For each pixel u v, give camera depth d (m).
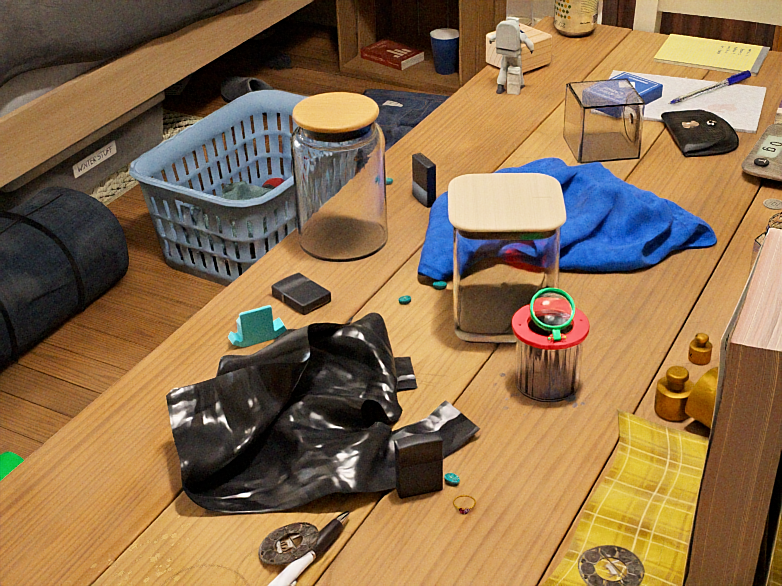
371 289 1.209
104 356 2.380
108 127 2.919
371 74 3.551
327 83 3.531
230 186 2.654
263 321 1.123
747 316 0.746
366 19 3.660
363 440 0.954
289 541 0.899
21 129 2.571
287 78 3.574
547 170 1.304
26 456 2.125
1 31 2.393
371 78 3.554
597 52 1.736
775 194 1.355
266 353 1.001
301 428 0.975
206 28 3.083
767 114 1.538
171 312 2.509
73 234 2.435
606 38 1.782
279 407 0.984
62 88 2.660
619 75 1.601
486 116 1.557
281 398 0.984
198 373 1.096
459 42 3.350
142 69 2.890
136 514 0.939
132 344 2.413
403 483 0.936
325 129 1.171
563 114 1.556
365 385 1.048
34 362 2.370
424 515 0.929
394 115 3.297
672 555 0.883
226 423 0.977
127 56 2.828
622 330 1.134
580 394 1.053
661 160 1.435
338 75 3.582
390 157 1.463
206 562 0.893
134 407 1.055
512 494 0.946
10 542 0.916
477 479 0.962
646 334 1.127
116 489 0.965
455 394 1.058
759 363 0.724
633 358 1.096
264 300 1.197
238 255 2.586
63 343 2.423
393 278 1.226
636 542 0.894
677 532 0.902
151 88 2.940
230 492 0.955
